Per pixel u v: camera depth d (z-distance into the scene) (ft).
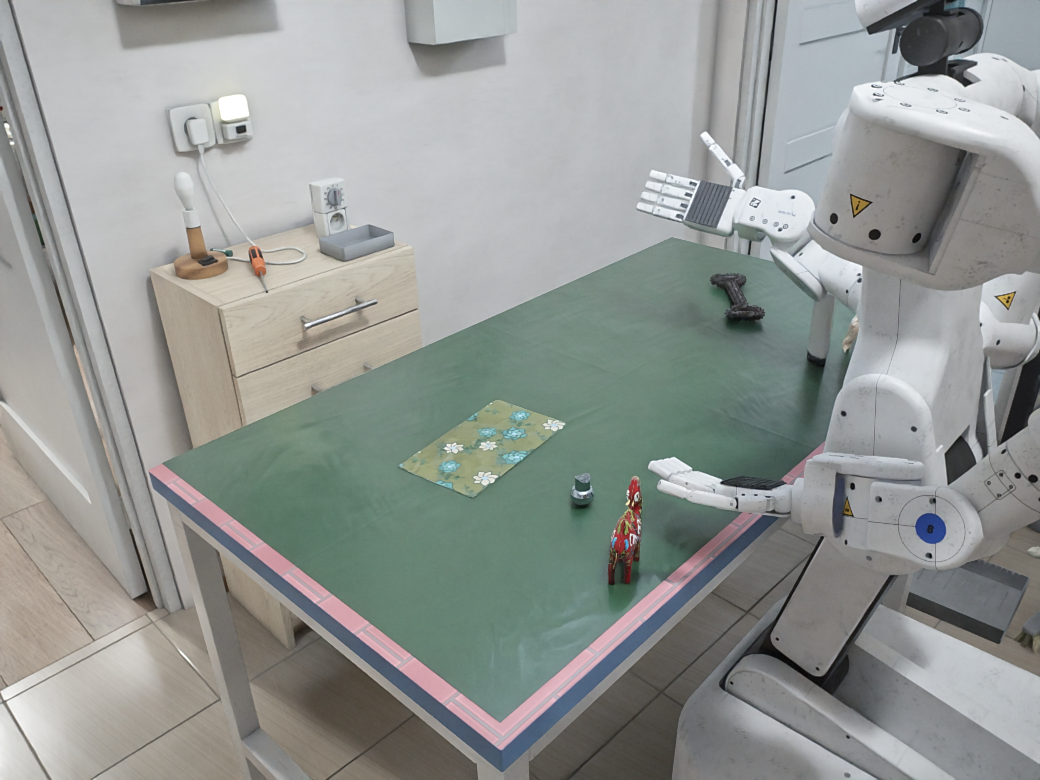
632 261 6.334
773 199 4.385
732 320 5.368
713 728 4.214
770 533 3.870
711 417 4.346
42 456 7.650
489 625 3.112
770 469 3.927
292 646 6.440
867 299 3.266
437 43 6.355
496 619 3.138
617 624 3.101
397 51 6.528
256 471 4.038
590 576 3.327
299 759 5.596
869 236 2.464
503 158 7.662
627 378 4.738
